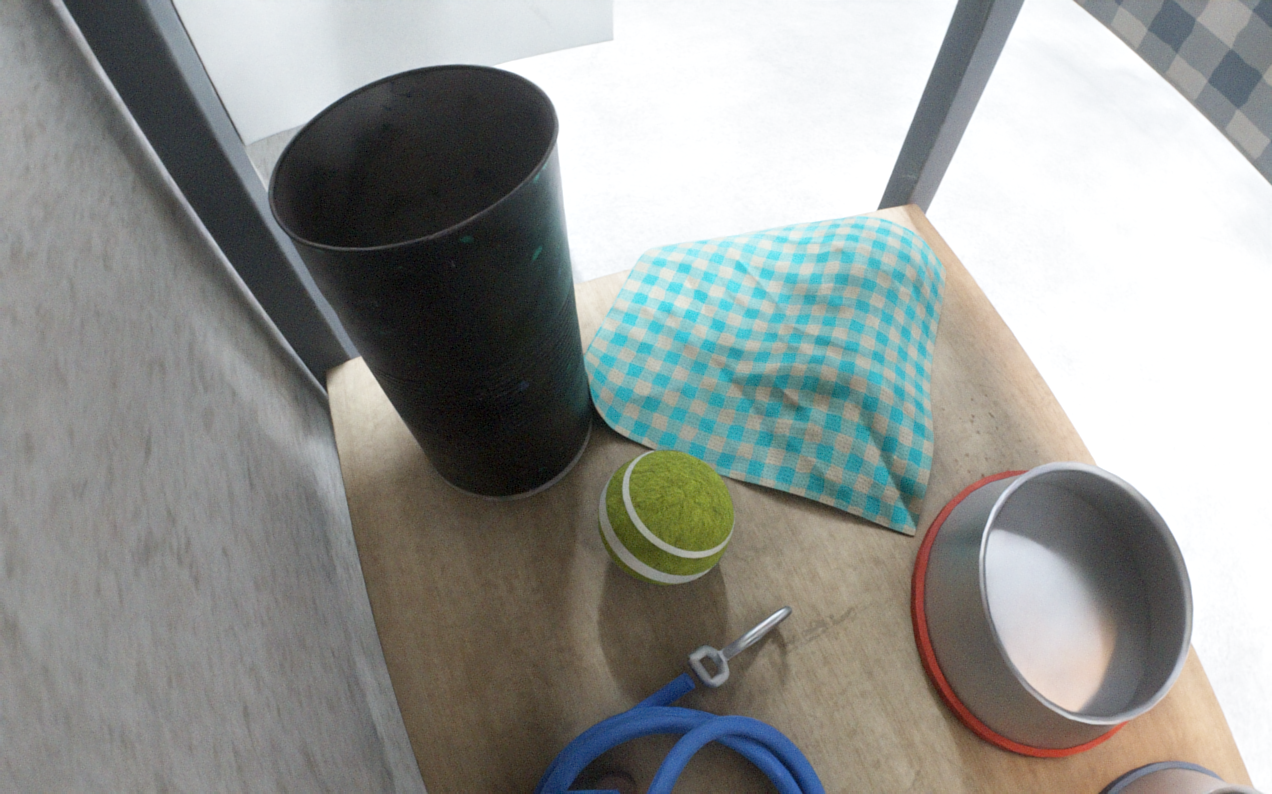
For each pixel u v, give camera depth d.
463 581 0.329
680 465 0.298
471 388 0.244
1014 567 0.351
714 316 0.407
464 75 0.208
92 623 0.126
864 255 0.398
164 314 0.210
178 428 0.205
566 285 0.248
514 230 0.190
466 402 0.252
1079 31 1.116
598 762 0.300
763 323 0.403
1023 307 0.727
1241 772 0.312
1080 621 0.340
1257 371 0.741
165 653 0.156
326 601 0.308
